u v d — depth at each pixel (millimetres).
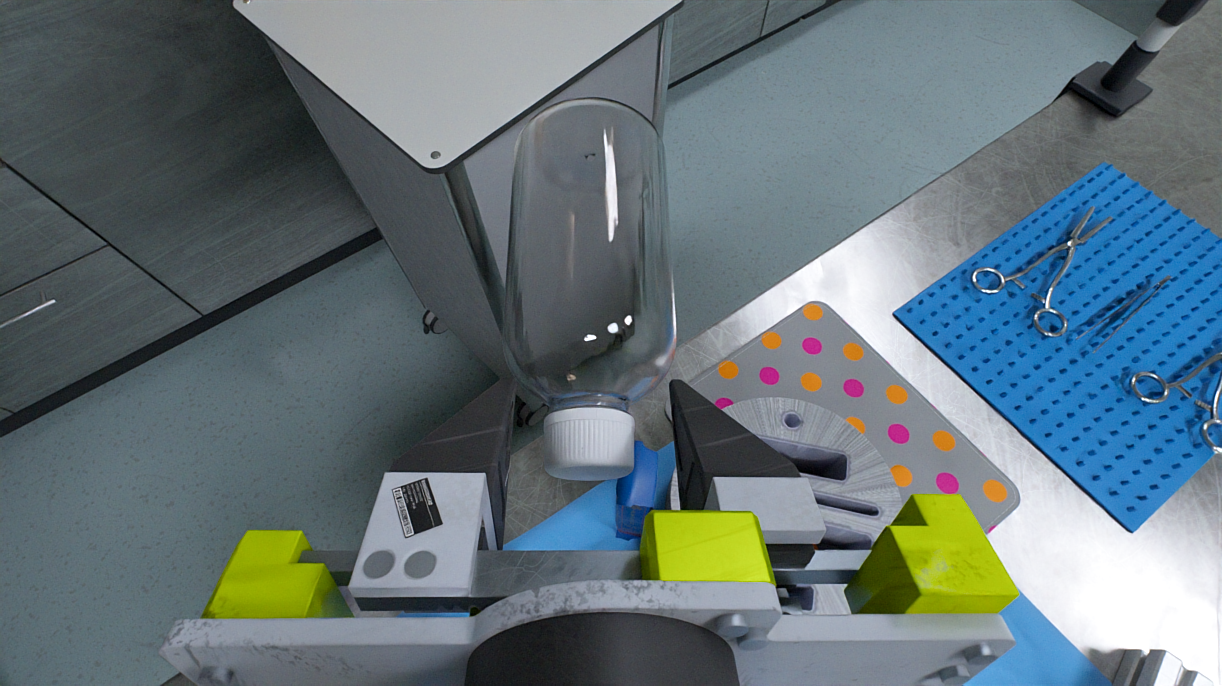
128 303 1297
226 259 1358
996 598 108
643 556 113
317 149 1284
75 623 1244
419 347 1521
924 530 117
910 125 1823
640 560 118
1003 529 412
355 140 837
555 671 90
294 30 727
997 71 1921
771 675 119
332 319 1568
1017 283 489
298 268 1587
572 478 191
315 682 114
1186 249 510
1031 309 488
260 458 1398
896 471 430
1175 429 438
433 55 699
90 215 1114
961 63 1943
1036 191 548
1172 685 341
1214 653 374
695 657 96
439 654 107
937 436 441
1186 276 498
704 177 1753
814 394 459
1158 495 417
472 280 896
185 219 1228
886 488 369
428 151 629
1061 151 569
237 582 117
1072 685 368
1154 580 394
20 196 1023
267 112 1162
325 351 1524
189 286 1354
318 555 126
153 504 1355
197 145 1132
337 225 1470
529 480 439
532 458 447
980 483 424
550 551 118
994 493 420
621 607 95
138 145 1072
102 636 1231
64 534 1330
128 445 1423
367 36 718
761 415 394
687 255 1626
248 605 114
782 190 1721
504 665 95
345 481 1366
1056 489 424
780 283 511
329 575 124
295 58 703
